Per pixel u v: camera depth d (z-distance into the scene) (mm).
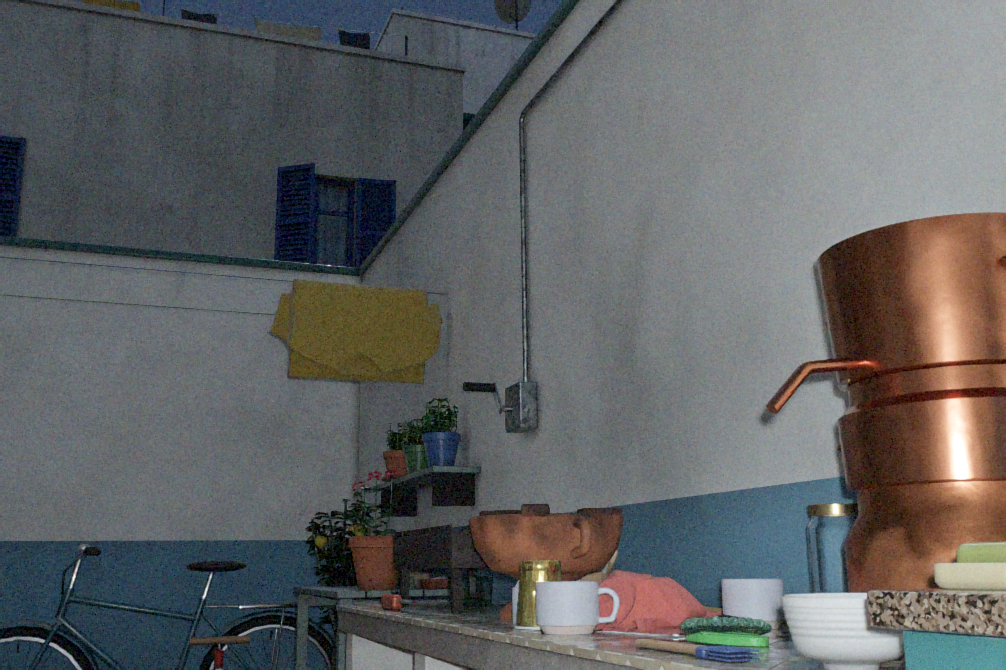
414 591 3071
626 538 2244
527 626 1432
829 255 1122
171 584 4618
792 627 866
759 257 1824
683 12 2152
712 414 1940
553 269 2753
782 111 1786
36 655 4090
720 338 1931
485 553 1743
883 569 1013
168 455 4730
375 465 4654
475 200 3464
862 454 1061
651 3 2298
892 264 1044
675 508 2050
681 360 2065
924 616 651
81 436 4618
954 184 1390
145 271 4870
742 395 1847
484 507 3168
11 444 4512
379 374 3530
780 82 1797
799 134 1734
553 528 1672
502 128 3240
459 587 2022
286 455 4917
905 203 1478
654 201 2222
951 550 965
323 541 4030
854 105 1601
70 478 4565
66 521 4523
